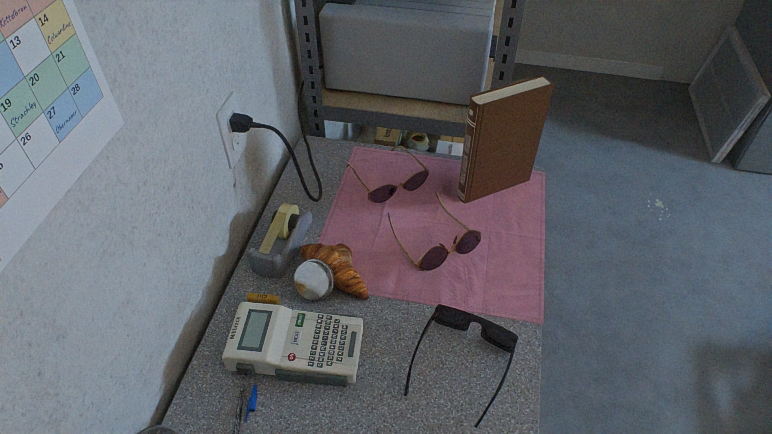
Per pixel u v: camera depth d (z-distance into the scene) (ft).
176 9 2.289
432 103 4.020
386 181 3.673
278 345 2.674
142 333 2.413
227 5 2.734
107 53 1.904
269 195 3.766
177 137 2.467
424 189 3.620
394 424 2.549
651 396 5.692
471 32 3.541
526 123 3.245
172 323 2.675
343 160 3.825
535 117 3.244
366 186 3.640
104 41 1.877
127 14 1.976
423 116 3.912
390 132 5.296
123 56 1.995
